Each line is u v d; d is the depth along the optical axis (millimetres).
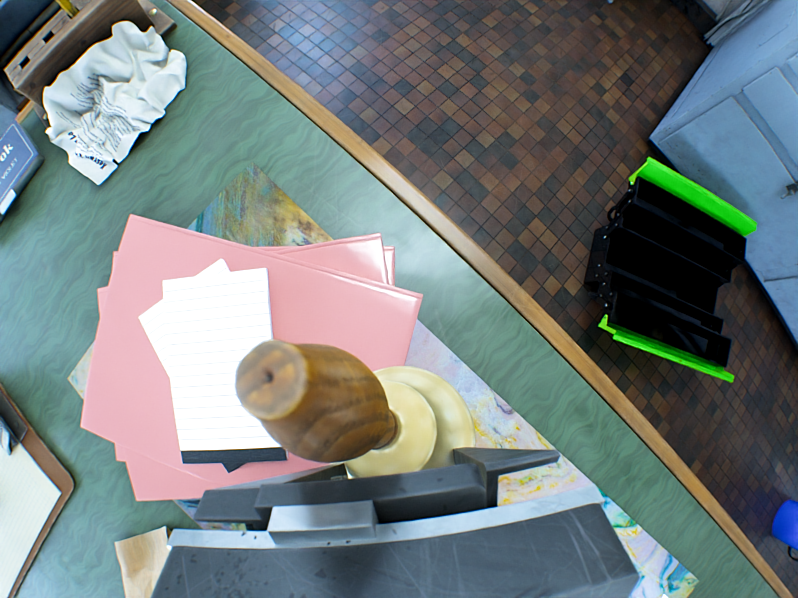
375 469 141
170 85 268
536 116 1236
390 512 76
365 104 1183
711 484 1198
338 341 245
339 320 247
